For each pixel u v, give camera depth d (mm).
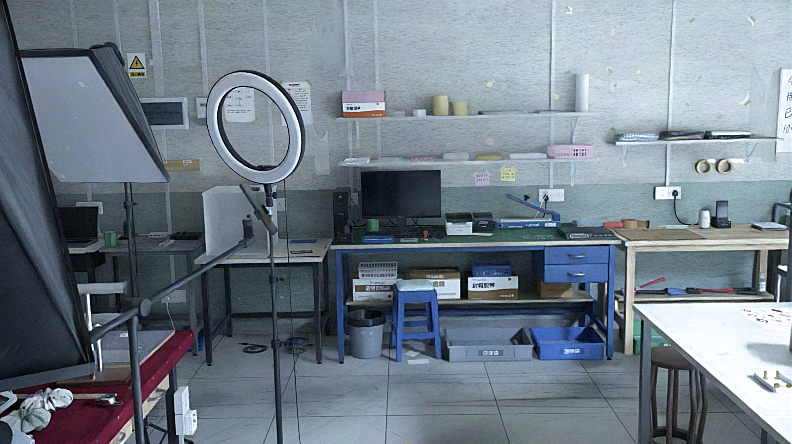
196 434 3940
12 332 870
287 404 4297
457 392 4416
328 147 5385
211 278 5547
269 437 3885
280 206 5421
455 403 4258
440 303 5253
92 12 5268
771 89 5277
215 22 5265
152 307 5587
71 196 5469
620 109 5313
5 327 865
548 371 4723
